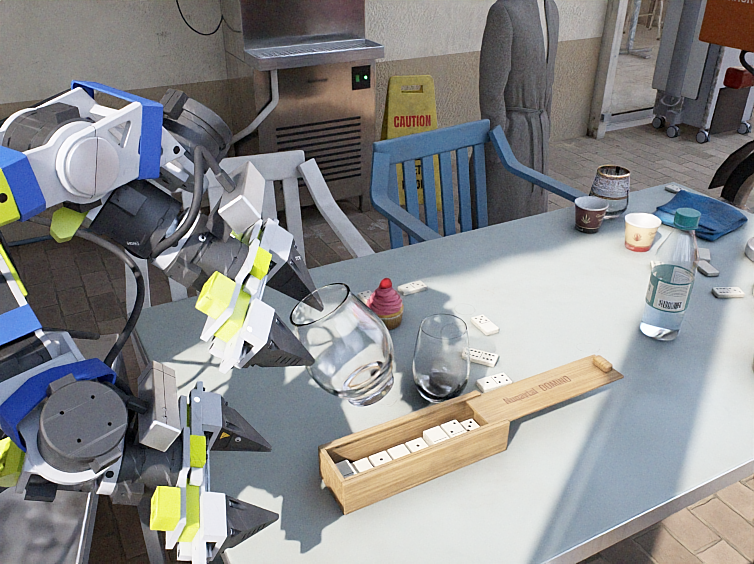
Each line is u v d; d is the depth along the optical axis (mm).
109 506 1777
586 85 4248
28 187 462
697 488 842
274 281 670
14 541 754
